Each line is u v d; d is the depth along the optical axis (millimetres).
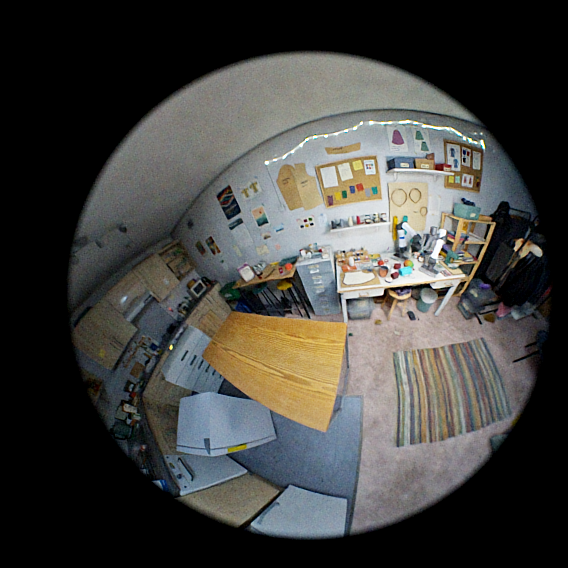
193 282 1920
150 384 681
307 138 644
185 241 1632
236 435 484
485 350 542
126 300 683
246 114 266
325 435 741
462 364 648
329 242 1454
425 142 376
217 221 1364
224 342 740
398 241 1242
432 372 793
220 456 481
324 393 385
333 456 563
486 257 702
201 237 1565
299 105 299
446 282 806
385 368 1062
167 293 1386
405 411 667
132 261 845
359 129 504
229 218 1333
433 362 856
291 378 465
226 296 2157
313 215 1242
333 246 1483
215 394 600
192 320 1672
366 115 377
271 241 1549
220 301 2359
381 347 1252
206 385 1152
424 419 525
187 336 1136
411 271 935
